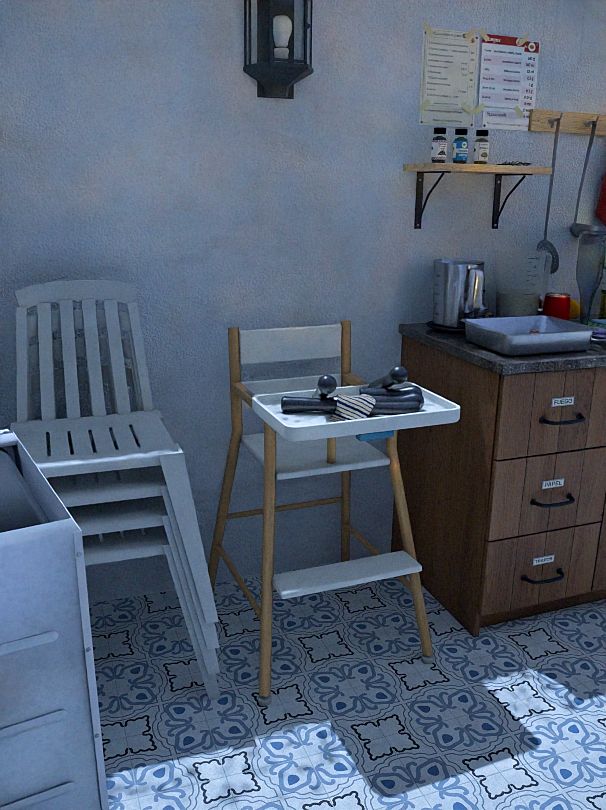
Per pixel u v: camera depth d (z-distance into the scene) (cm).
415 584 204.3
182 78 201.0
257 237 220.6
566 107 243.9
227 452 236.6
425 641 206.0
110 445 180.8
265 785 163.0
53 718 108.9
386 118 223.9
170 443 180.8
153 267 212.7
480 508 209.7
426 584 244.9
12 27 183.5
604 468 215.4
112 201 203.8
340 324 237.7
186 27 197.6
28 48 186.1
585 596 236.3
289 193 220.2
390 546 268.8
